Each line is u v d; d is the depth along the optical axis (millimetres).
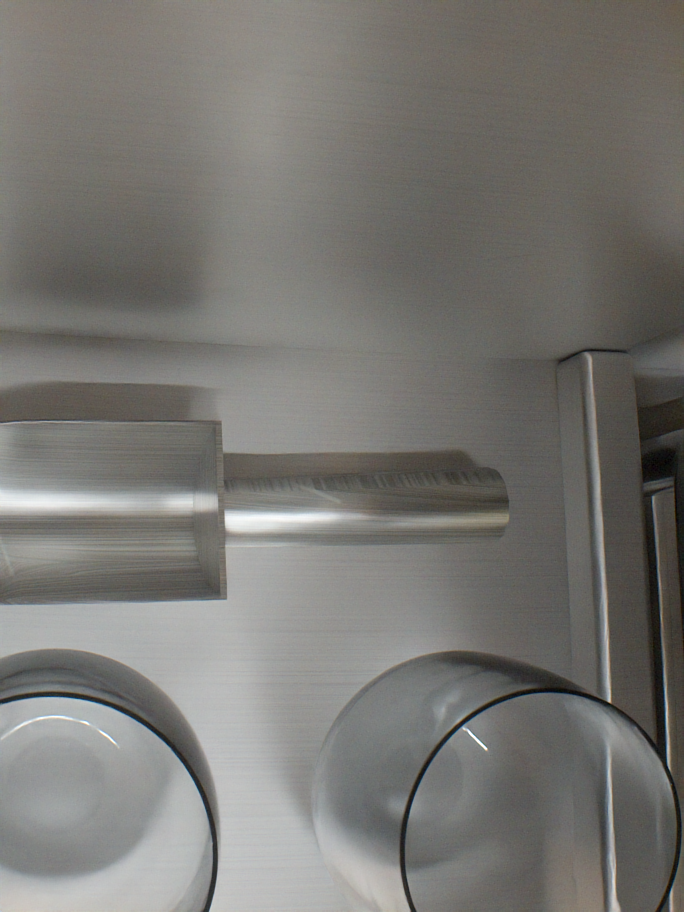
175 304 324
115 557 332
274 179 228
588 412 366
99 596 304
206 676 335
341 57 176
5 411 351
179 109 196
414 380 381
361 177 226
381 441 371
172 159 218
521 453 379
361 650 346
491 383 385
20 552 326
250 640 341
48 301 323
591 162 216
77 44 173
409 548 360
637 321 338
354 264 284
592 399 367
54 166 222
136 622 337
